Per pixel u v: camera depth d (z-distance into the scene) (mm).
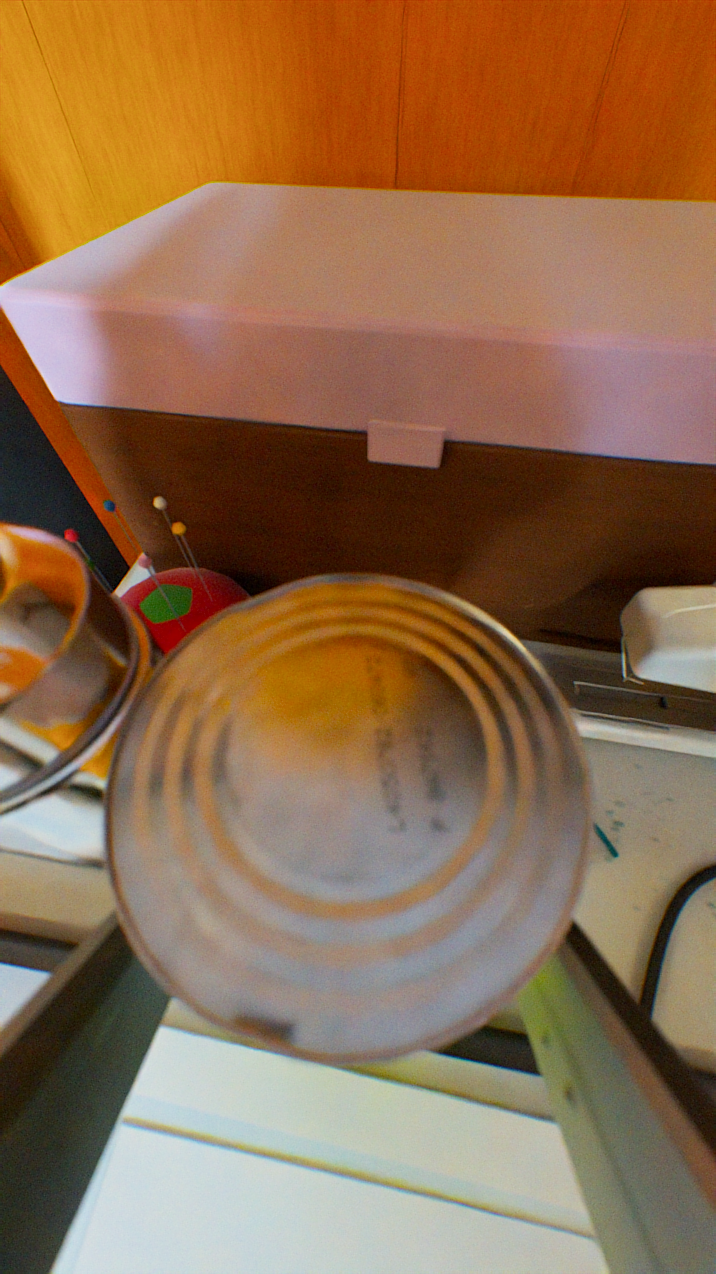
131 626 80
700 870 149
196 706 71
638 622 138
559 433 123
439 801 62
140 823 60
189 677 75
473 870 57
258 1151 106
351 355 116
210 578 178
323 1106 110
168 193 266
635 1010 57
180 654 78
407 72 213
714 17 187
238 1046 116
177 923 54
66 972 61
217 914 54
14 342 362
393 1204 101
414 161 236
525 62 204
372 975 51
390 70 213
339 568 185
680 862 150
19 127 255
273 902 55
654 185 227
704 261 138
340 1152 106
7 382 254
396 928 54
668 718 166
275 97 227
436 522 156
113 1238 98
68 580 64
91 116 246
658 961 131
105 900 143
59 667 59
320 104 226
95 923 139
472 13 197
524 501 143
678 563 153
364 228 160
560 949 68
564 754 67
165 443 149
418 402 123
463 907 55
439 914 55
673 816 159
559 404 117
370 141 233
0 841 71
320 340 114
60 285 121
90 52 227
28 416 269
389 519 159
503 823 61
